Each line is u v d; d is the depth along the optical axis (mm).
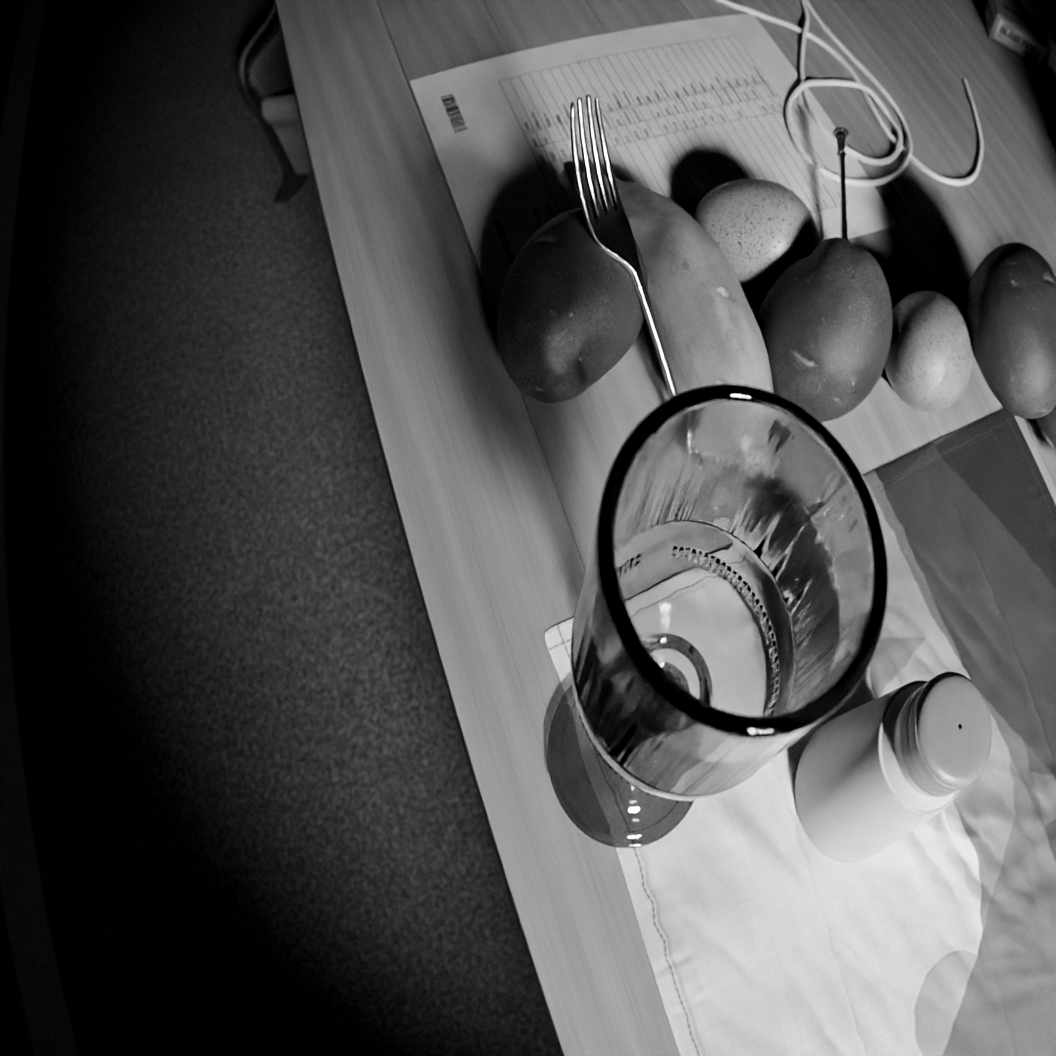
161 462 1375
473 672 375
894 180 505
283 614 1282
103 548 1312
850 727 314
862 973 324
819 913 335
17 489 1349
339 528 1338
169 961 1071
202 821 1156
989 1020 310
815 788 332
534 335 382
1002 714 369
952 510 411
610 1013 321
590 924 335
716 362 380
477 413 423
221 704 1224
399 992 1080
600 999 323
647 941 332
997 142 537
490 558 395
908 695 286
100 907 1091
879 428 429
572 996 323
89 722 1199
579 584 391
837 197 492
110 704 1213
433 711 1235
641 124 506
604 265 376
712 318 383
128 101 1747
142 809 1155
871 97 539
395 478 409
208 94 1740
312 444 1393
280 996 1067
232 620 1275
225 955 1083
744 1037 315
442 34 540
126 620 1267
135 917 1091
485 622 384
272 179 1624
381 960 1096
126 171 1649
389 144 495
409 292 451
